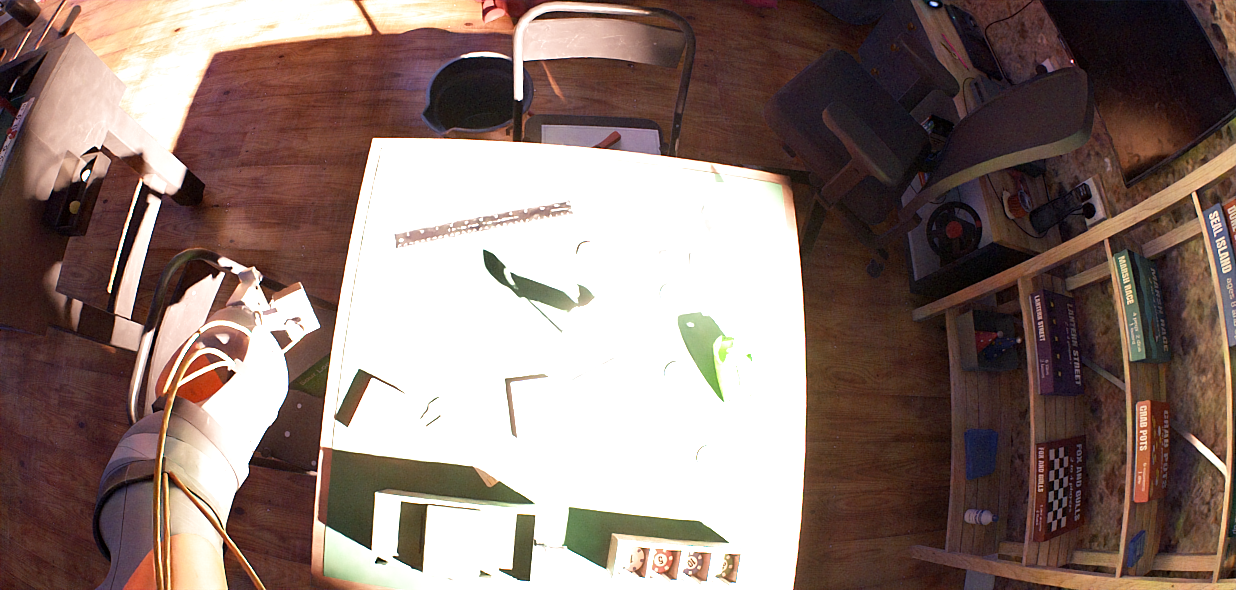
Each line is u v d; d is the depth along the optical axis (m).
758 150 1.698
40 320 0.912
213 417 0.448
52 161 0.874
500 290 0.818
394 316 0.810
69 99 0.876
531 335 0.802
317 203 1.661
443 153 0.871
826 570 1.391
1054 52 0.918
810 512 1.434
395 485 0.756
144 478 0.345
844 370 1.528
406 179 0.861
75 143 0.942
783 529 0.733
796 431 0.768
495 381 0.788
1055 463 0.853
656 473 0.757
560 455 0.764
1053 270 1.119
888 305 1.574
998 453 1.257
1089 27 0.641
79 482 1.452
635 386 0.785
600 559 0.731
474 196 0.853
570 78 1.760
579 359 0.794
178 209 1.672
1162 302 0.566
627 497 0.750
